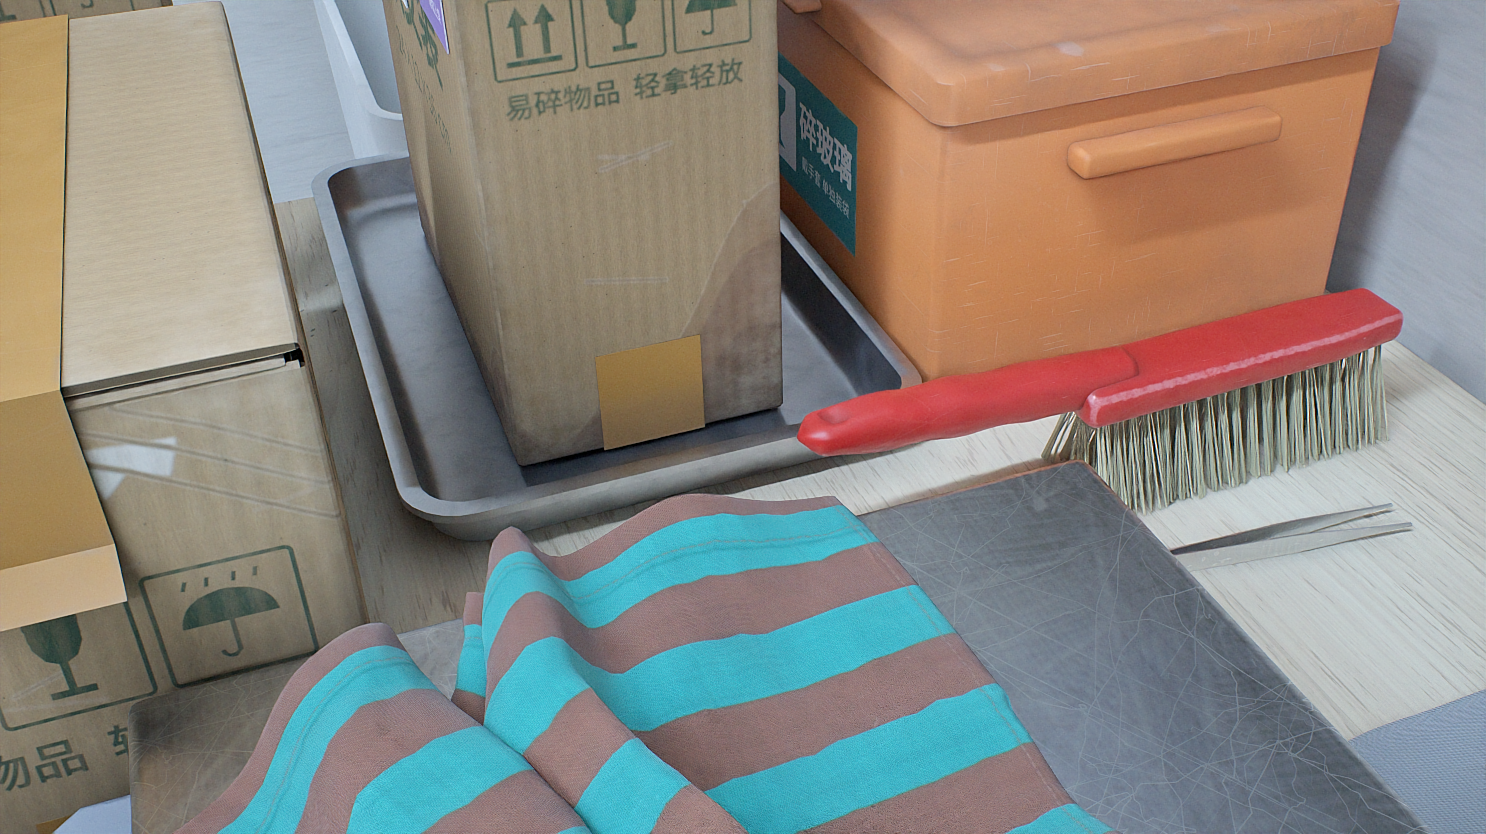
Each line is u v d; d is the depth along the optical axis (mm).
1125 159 632
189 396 389
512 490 654
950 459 665
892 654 415
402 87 764
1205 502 635
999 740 387
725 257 638
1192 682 406
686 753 381
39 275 423
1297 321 638
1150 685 406
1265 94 659
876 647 417
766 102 605
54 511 392
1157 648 417
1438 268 718
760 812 370
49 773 439
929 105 608
